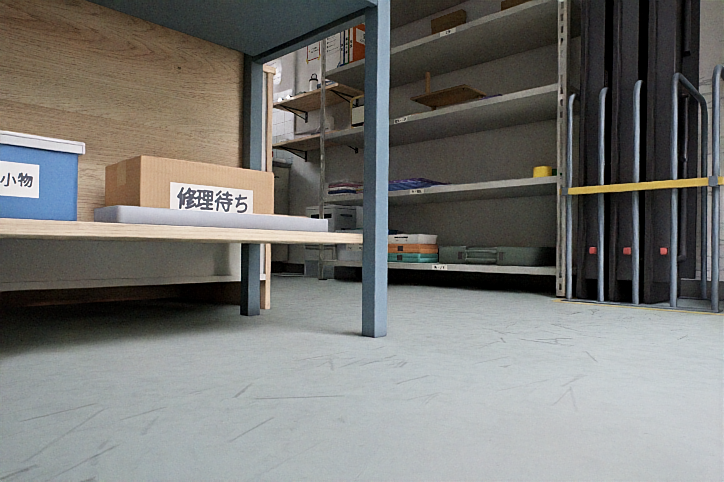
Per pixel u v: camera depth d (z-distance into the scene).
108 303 1.682
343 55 3.123
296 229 1.038
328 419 0.558
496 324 1.299
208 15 1.144
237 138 1.421
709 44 2.118
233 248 1.497
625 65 1.883
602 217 1.876
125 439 0.494
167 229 0.790
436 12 3.057
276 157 4.147
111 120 1.179
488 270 2.306
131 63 1.212
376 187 1.080
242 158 1.430
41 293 1.599
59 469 0.426
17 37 1.046
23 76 1.054
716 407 0.618
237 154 1.421
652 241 1.804
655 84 1.808
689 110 2.064
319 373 0.765
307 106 3.740
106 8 1.171
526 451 0.475
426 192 2.552
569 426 0.545
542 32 2.434
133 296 1.804
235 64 1.416
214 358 0.861
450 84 3.000
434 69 2.947
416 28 3.181
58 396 0.633
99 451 0.464
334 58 3.695
